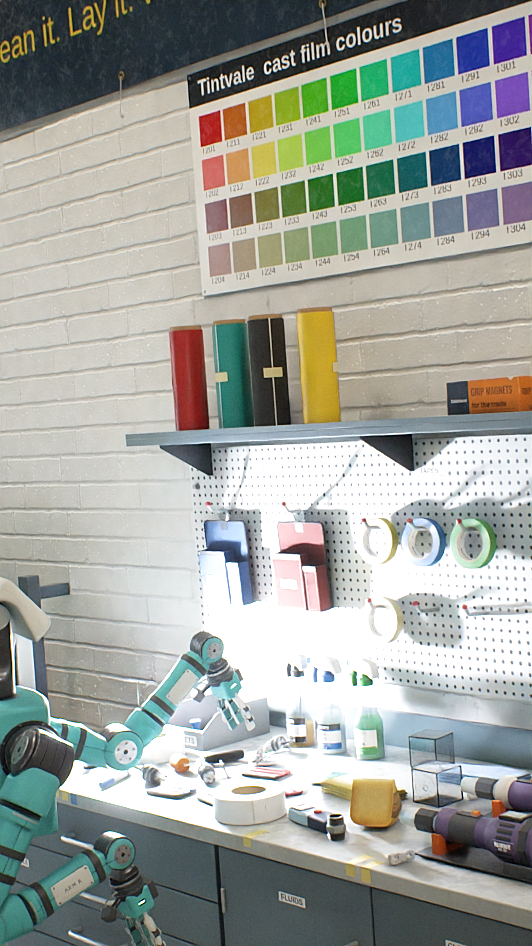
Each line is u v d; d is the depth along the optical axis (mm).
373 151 3452
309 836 2850
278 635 3832
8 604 2840
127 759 3192
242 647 3944
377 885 2616
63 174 4395
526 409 3001
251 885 2892
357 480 3570
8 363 4707
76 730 3149
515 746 3268
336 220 3561
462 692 3380
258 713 3765
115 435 4313
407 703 3531
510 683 3271
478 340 3275
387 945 2624
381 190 3444
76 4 4250
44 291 4522
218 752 3495
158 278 4101
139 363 4198
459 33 3233
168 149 4020
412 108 3352
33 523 4679
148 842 3140
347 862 2670
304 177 3630
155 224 4090
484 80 3193
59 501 4559
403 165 3387
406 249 3402
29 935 3533
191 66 3920
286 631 3808
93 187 4289
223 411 3691
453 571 3367
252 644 3912
